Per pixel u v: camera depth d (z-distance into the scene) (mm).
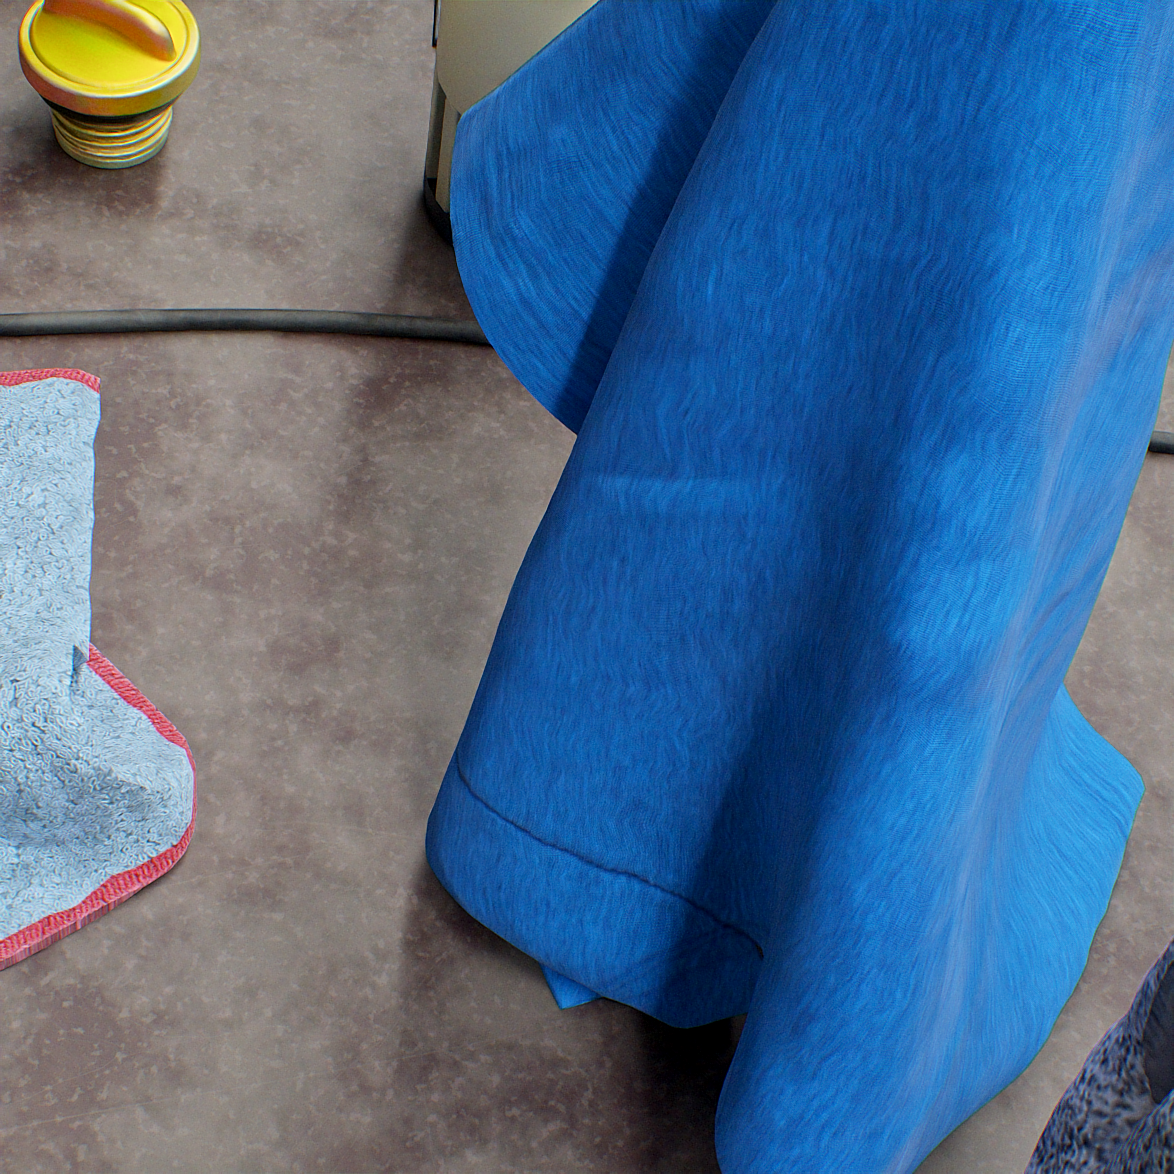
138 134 763
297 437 717
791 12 430
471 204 538
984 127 408
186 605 678
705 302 472
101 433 710
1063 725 671
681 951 600
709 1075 614
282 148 784
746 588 514
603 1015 621
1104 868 646
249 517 698
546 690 561
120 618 674
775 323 464
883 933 495
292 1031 609
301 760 654
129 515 694
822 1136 527
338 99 800
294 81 802
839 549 479
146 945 618
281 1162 589
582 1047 615
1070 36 394
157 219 760
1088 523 531
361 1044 609
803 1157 531
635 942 600
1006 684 490
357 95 802
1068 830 646
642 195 506
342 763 655
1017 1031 598
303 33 816
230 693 664
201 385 724
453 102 727
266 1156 589
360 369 734
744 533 504
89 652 661
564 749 568
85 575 666
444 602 689
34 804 609
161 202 765
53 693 602
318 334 741
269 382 728
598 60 501
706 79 483
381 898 633
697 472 499
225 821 641
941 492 444
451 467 717
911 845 483
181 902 626
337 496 706
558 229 521
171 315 731
